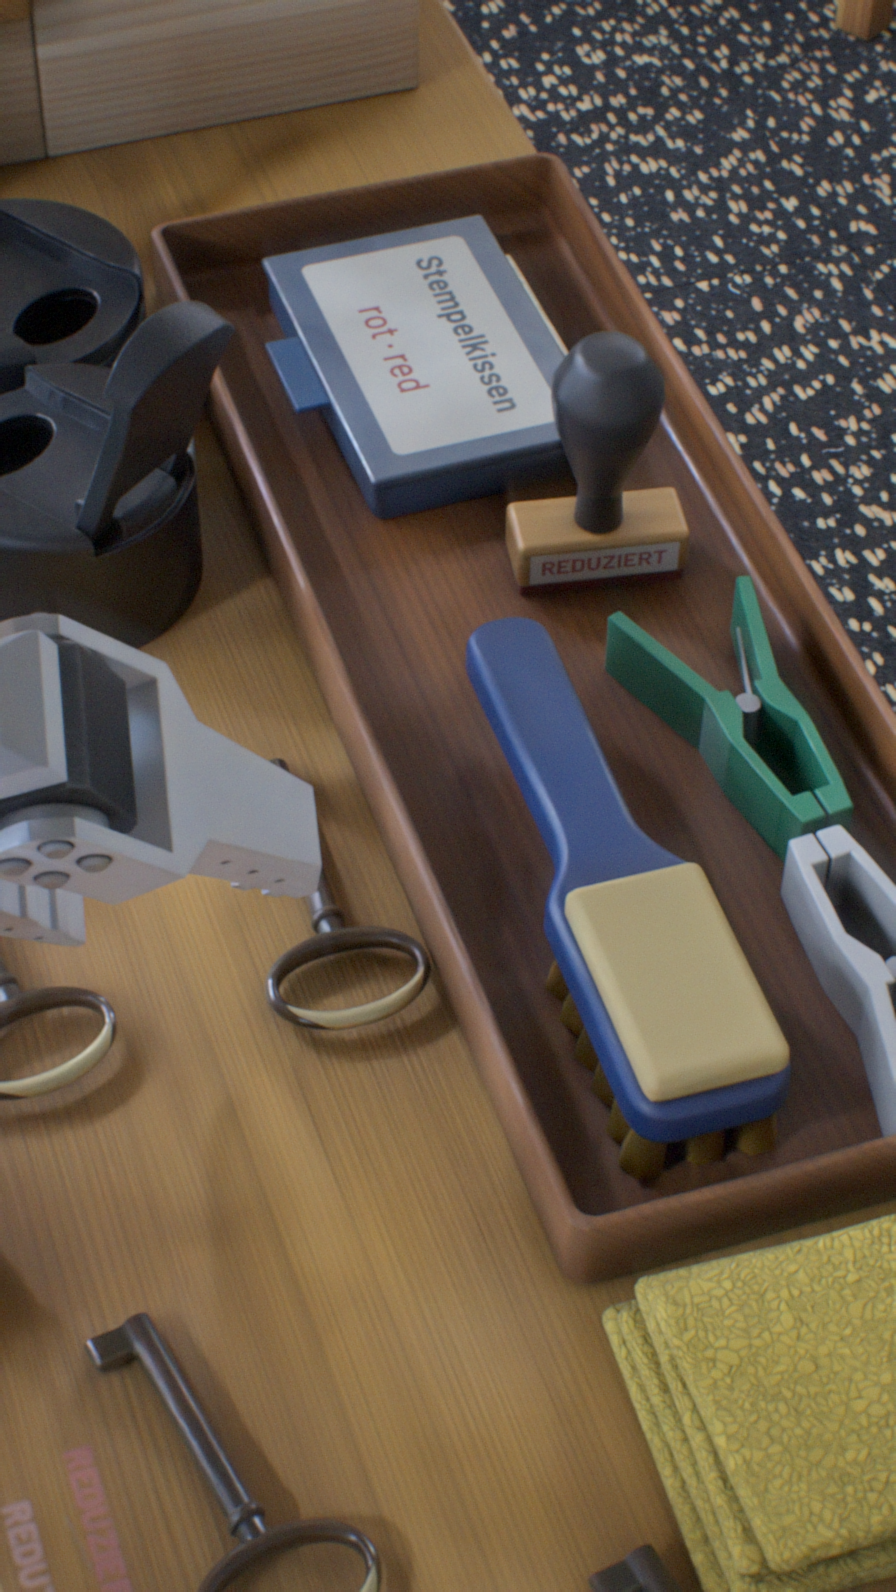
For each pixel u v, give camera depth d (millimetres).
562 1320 529
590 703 634
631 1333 517
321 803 618
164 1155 554
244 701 639
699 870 557
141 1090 564
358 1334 527
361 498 681
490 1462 509
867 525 1864
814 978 581
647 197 2111
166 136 790
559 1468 508
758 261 2059
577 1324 529
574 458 631
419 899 584
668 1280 518
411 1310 530
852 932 590
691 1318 507
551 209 756
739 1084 530
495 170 746
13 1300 531
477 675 608
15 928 540
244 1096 564
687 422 689
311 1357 523
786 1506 482
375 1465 508
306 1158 554
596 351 615
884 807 614
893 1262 516
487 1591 492
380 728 628
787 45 2253
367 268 719
